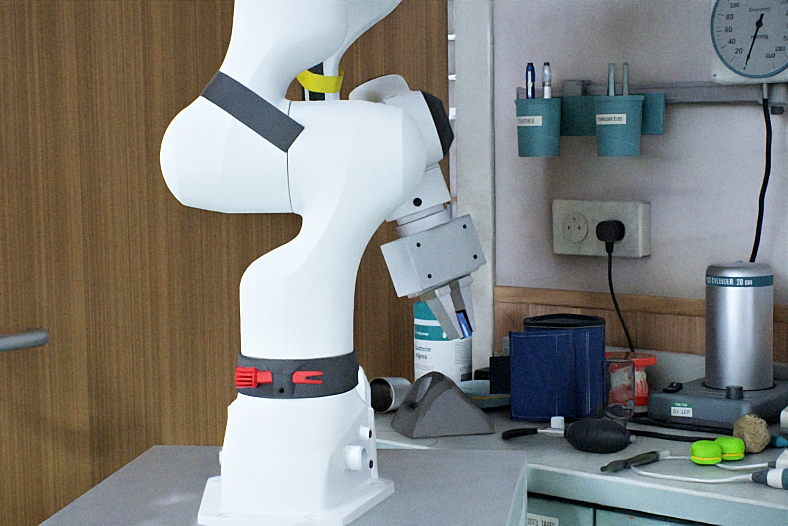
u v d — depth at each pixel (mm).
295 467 1370
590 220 2264
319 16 1430
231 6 2032
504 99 2394
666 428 1942
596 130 2149
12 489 1768
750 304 1974
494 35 2397
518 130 2235
